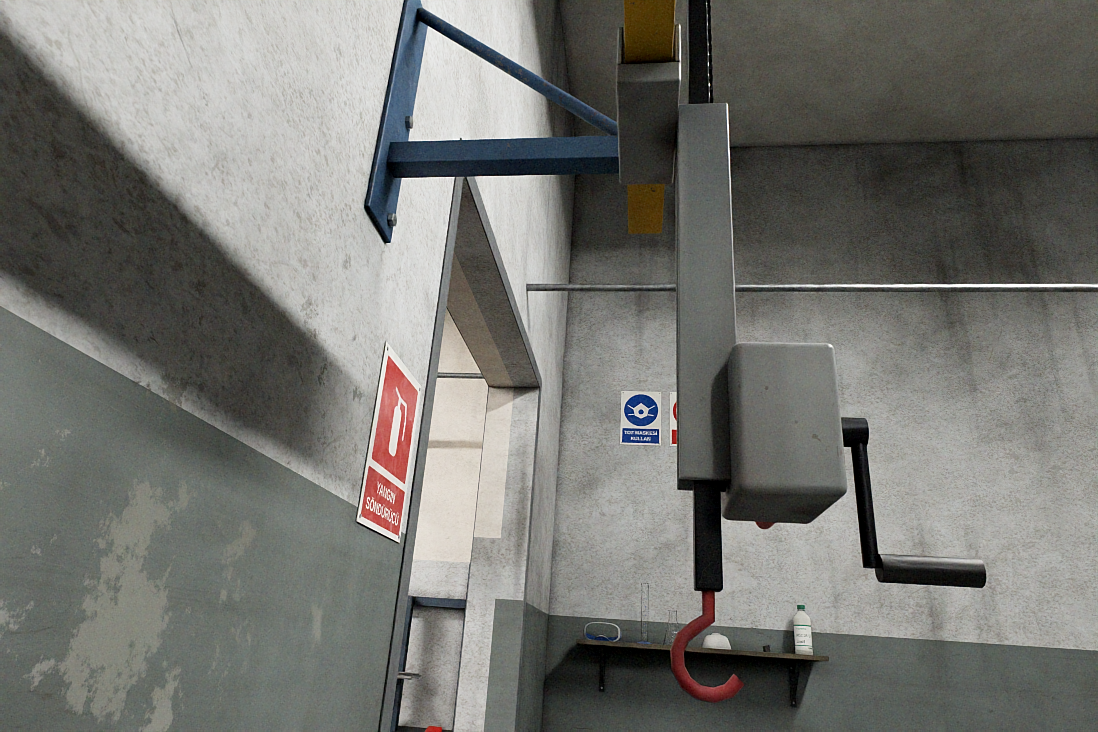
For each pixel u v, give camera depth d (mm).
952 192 3818
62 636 499
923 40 3337
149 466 585
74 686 511
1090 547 3078
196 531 649
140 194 570
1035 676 2920
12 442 457
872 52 3421
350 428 990
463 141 1086
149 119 579
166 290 603
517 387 2825
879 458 3330
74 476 508
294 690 840
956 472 3264
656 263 3871
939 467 3282
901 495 3255
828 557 3192
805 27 3315
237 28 701
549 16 2945
